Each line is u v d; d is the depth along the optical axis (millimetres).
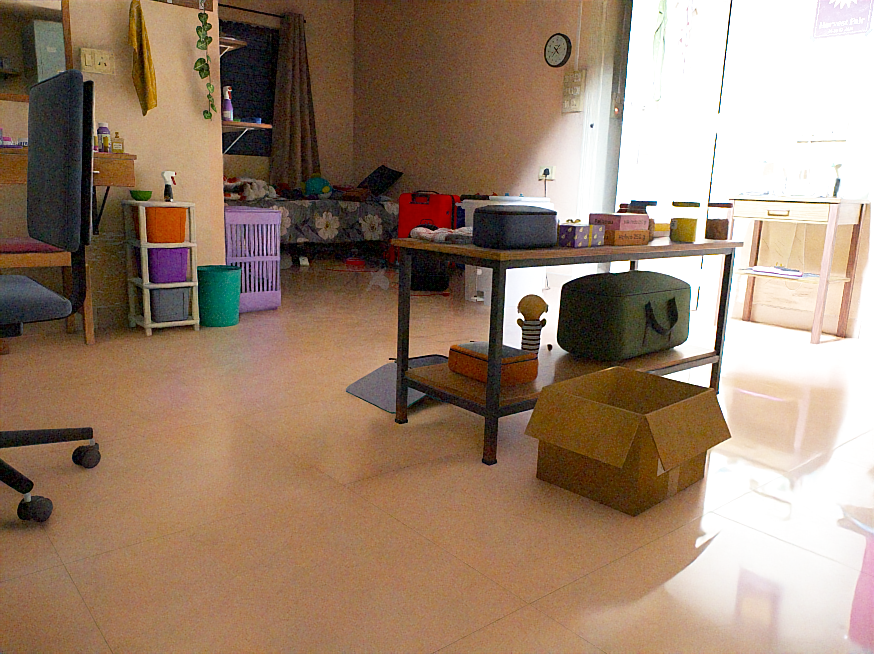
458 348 2064
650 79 3639
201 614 1165
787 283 3947
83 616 1149
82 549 1354
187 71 3356
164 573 1282
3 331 1498
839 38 3613
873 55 3503
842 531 1535
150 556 1337
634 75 3536
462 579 1296
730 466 1882
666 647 1122
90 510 1512
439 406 2309
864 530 1543
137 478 1680
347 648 1093
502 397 1866
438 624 1160
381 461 1834
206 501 1573
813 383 2759
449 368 2096
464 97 5811
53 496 1572
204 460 1801
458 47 5802
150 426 2032
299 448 1904
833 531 1533
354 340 3236
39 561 1307
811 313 3855
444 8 5883
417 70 6239
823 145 3726
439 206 5452
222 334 3265
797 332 3799
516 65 5333
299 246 6529
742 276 4144
